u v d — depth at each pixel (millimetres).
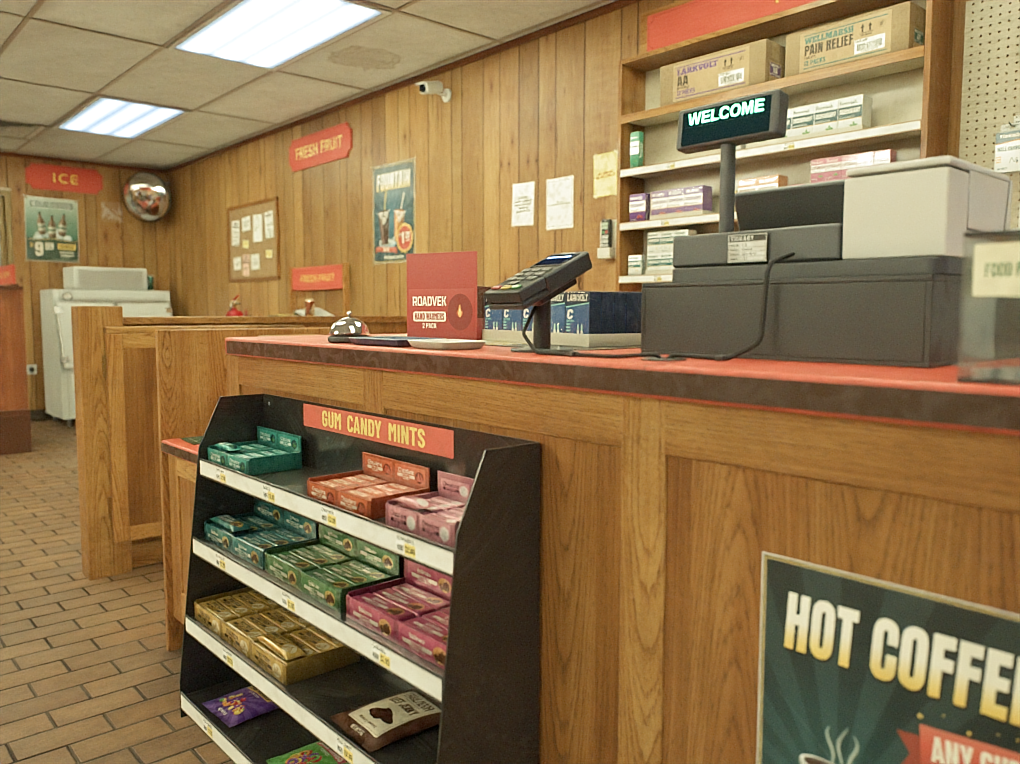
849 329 960
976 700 727
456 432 1263
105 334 2880
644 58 3228
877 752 797
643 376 960
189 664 1706
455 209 4446
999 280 691
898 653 777
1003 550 704
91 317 2868
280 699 1364
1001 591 707
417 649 1124
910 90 2622
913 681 767
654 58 3228
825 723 837
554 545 1127
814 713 845
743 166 3091
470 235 4361
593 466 1063
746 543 896
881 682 790
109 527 2952
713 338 1102
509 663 1113
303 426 1644
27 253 7031
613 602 1050
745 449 885
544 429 1121
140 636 2422
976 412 691
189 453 2096
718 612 929
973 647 726
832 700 830
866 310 943
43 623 2521
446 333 1686
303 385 1647
